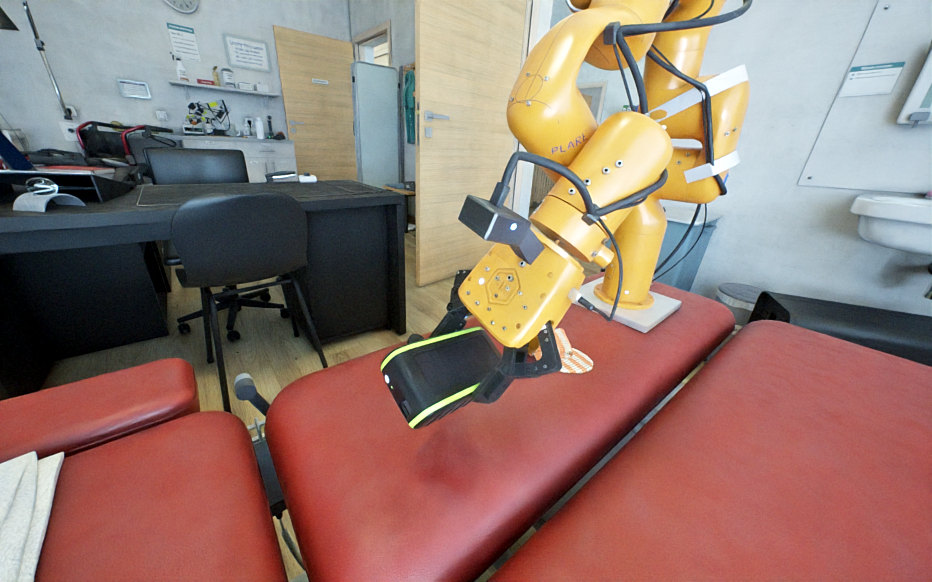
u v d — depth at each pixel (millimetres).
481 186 2540
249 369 1479
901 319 1099
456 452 373
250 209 1080
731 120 510
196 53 3645
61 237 1108
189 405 448
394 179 4090
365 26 4143
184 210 987
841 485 358
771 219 1593
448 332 393
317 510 320
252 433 1164
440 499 325
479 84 2229
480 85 2238
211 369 1466
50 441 371
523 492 351
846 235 1426
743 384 509
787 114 1487
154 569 264
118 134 2474
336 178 4819
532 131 329
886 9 1246
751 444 402
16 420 387
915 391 516
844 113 1364
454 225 2455
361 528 298
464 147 2300
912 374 558
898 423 449
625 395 488
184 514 301
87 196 1165
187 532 288
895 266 1348
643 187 308
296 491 346
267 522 318
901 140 1276
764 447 399
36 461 330
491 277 347
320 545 298
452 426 408
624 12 342
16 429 376
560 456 391
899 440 421
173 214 1056
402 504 318
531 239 300
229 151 1802
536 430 410
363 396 449
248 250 1140
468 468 357
